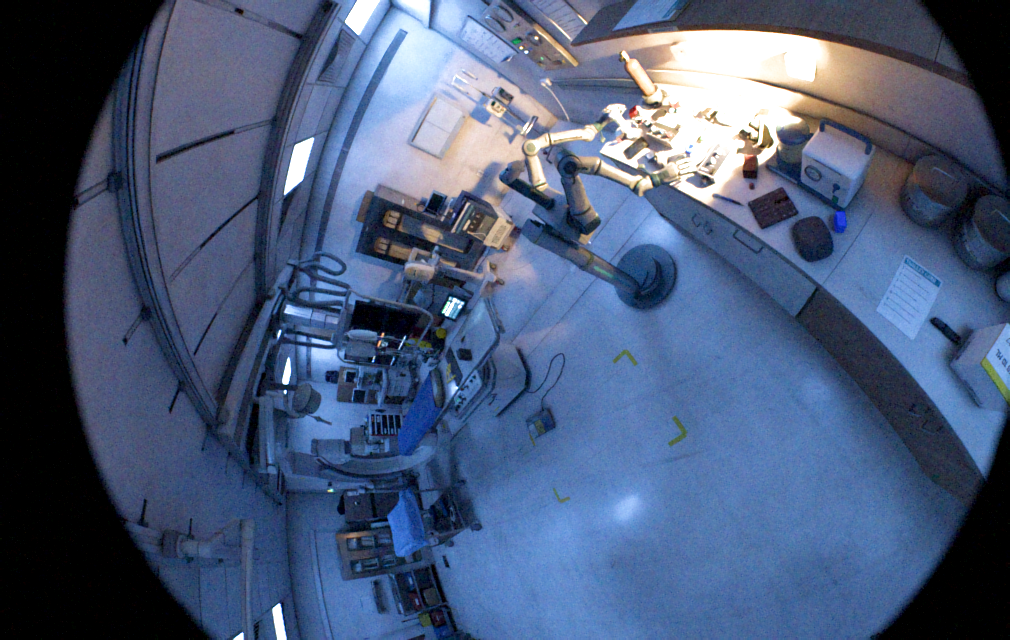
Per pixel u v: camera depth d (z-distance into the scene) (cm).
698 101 92.0
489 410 258.4
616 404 185.7
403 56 212.9
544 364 254.0
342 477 248.7
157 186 30.5
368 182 300.8
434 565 334.3
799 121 46.0
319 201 279.8
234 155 76.9
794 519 73.9
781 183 63.4
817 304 65.6
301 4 54.9
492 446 284.3
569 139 122.2
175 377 54.1
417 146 294.5
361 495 347.6
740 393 124.0
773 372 112.5
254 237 139.8
